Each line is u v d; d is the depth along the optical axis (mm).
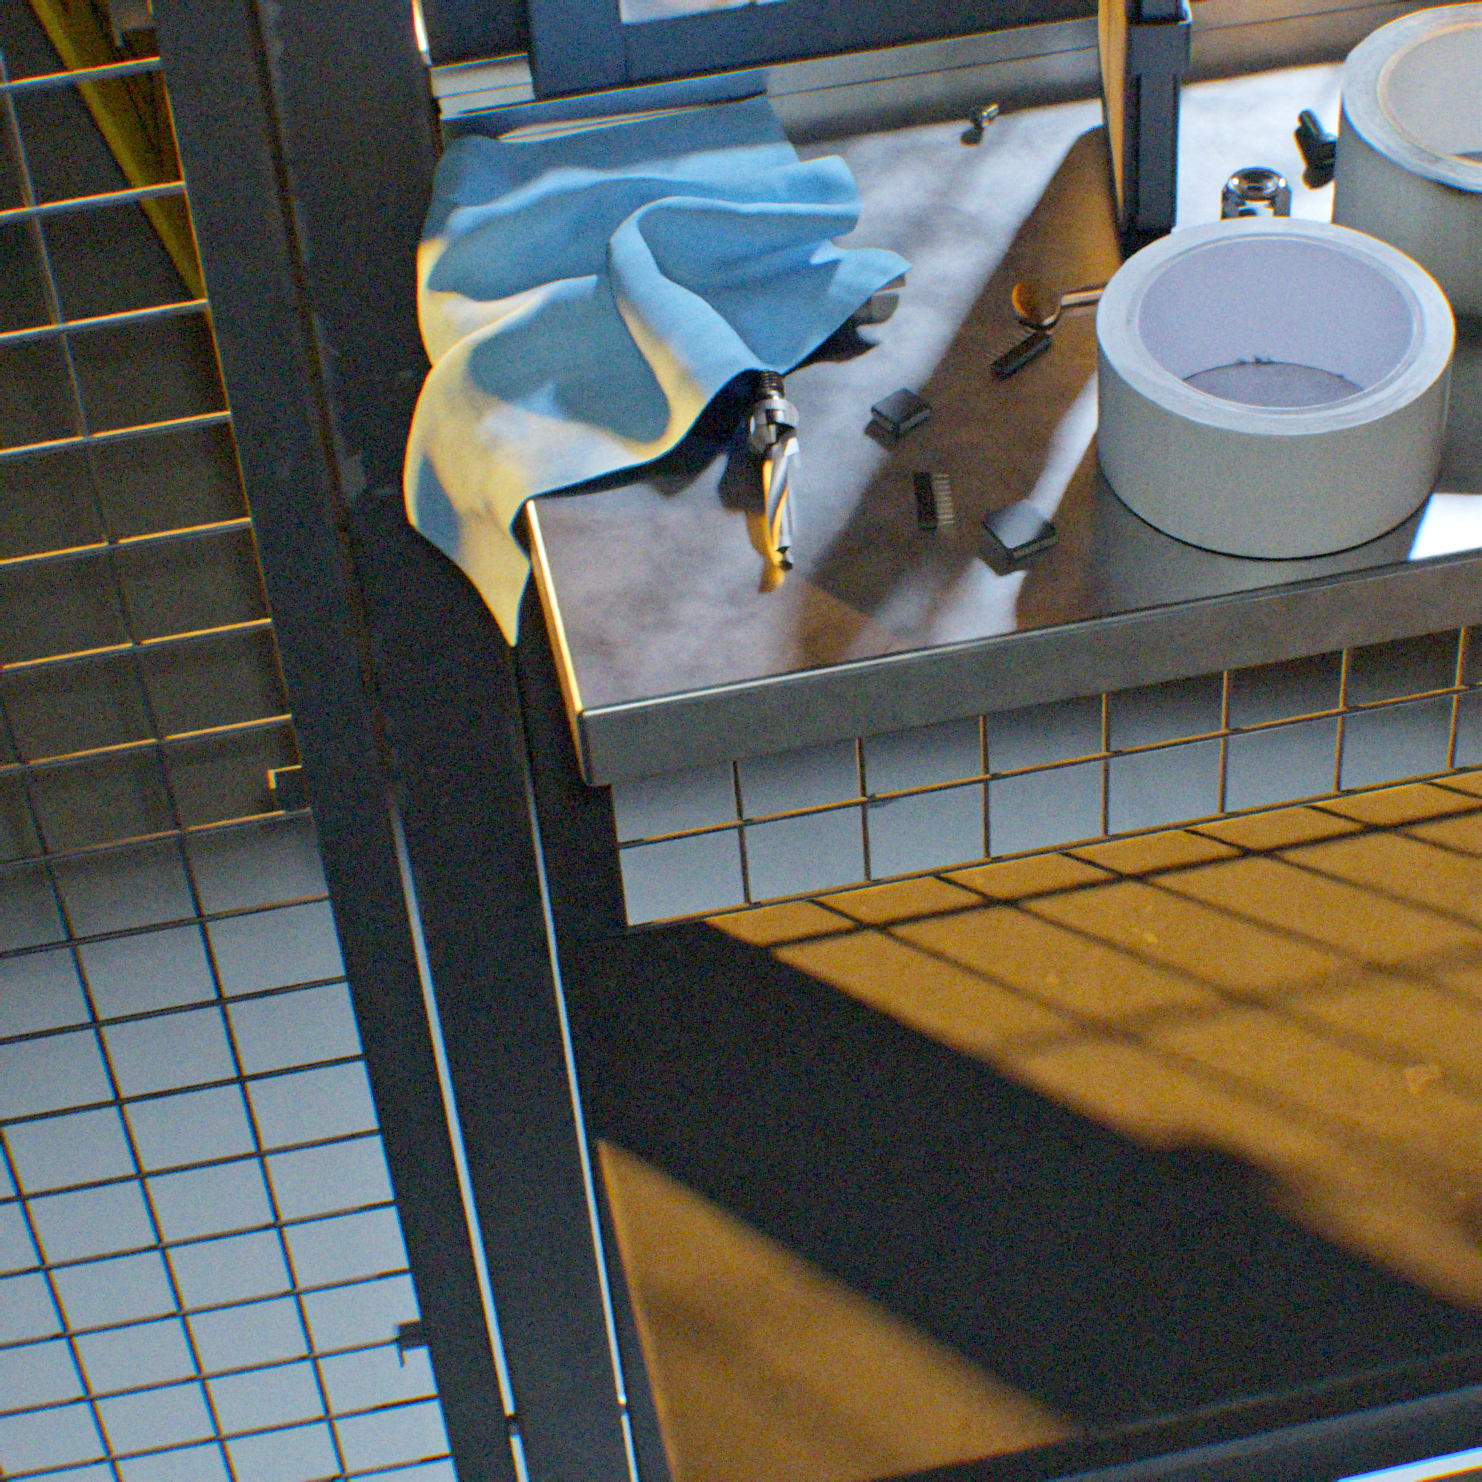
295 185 1168
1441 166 1041
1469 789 1500
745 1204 1349
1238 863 1473
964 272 1095
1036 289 1082
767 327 1068
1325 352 1049
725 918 1458
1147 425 982
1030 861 1477
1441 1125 1367
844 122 1156
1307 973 1427
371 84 1149
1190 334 1043
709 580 994
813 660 969
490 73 1172
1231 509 984
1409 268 1016
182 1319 1591
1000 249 1103
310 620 1314
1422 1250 1324
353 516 1269
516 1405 1649
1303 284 1036
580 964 1442
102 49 2393
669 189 1085
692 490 1023
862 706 978
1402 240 1058
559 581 995
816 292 1070
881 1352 1297
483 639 1322
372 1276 1597
